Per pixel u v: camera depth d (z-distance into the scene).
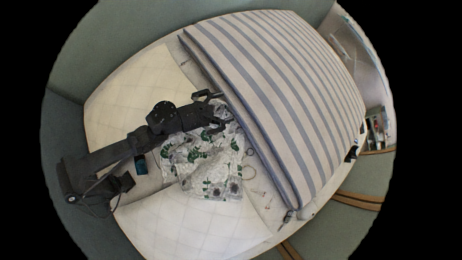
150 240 0.344
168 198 0.388
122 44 0.475
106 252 0.207
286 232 0.459
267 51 0.473
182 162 0.465
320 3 0.448
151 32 0.539
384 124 0.493
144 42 0.578
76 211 0.207
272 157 0.440
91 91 0.564
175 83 0.437
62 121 0.302
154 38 0.598
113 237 0.338
